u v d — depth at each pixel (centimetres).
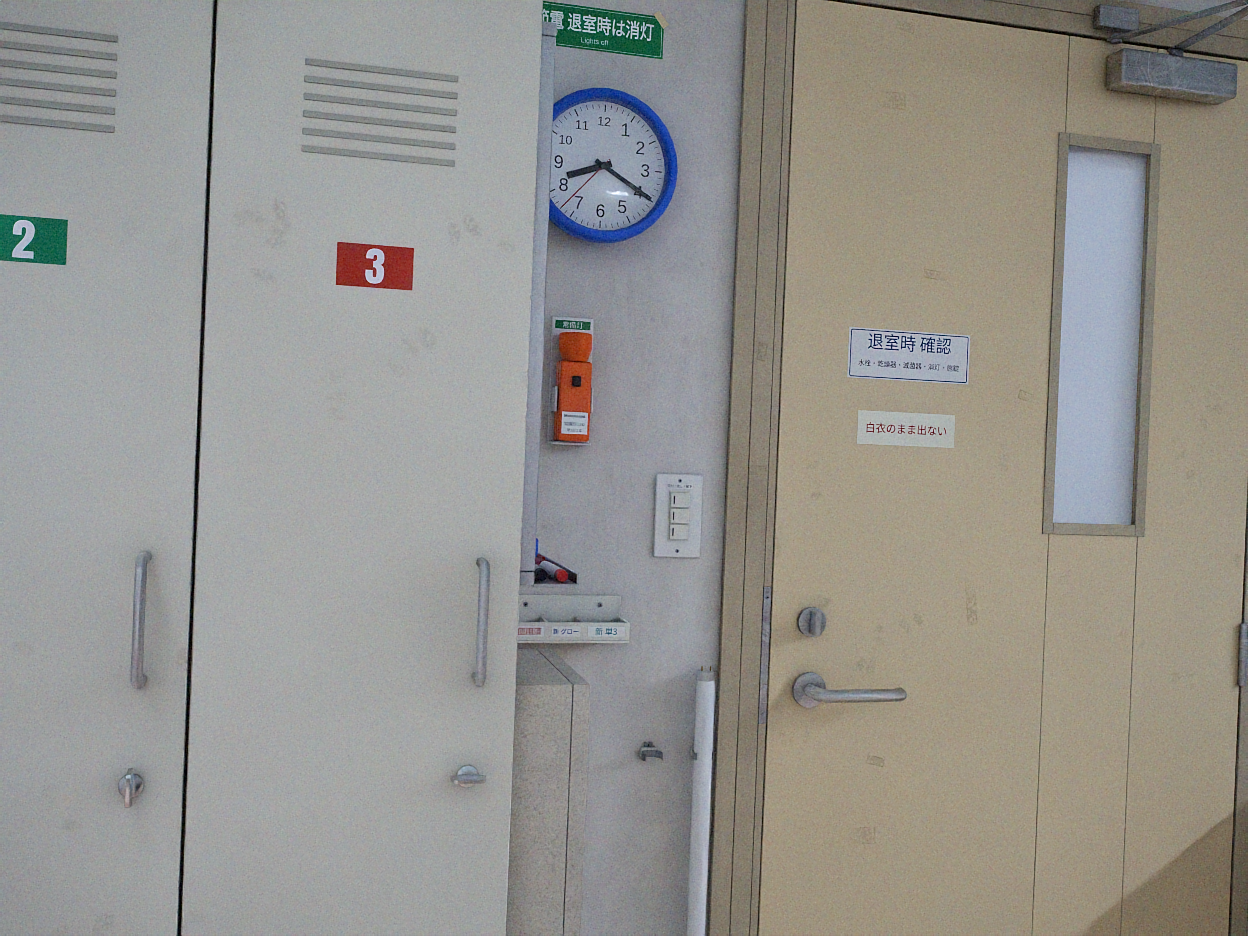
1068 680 187.5
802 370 175.6
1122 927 190.6
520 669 127.9
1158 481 191.1
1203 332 192.9
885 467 179.2
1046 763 186.8
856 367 177.7
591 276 168.6
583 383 164.2
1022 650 185.4
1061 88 185.8
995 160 183.1
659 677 172.0
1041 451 185.8
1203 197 192.5
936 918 182.4
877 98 178.0
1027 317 184.8
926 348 180.6
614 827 170.6
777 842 175.7
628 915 171.3
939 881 182.4
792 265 175.0
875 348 178.5
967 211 182.0
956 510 182.2
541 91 118.6
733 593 173.3
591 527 169.1
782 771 175.7
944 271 181.2
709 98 172.6
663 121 170.9
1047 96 185.2
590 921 169.9
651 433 171.2
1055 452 186.2
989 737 184.2
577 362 164.0
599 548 169.5
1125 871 190.6
